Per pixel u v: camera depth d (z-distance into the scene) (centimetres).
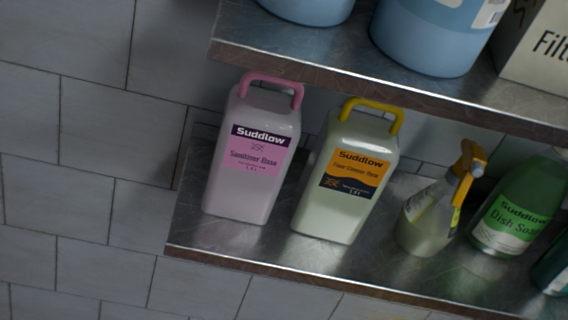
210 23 86.0
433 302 88.7
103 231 118.8
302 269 85.7
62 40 89.2
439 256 94.8
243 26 63.2
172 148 102.8
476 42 63.8
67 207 114.5
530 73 69.0
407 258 92.6
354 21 70.6
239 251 85.0
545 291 94.5
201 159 96.5
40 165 107.2
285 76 62.8
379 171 80.2
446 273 92.5
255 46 61.0
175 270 126.2
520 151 99.2
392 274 89.5
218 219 88.3
